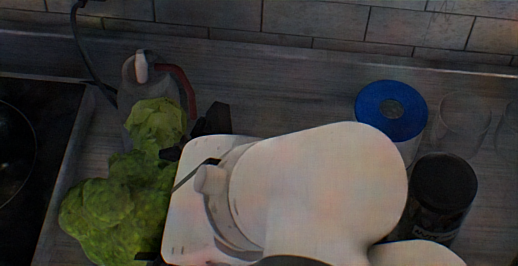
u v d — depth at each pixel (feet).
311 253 1.397
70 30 3.726
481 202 3.789
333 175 1.438
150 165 2.226
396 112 3.830
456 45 3.896
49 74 3.900
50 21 3.738
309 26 3.784
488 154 3.994
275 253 1.446
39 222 3.150
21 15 3.704
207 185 1.661
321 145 1.464
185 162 2.026
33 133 3.432
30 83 3.612
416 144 3.723
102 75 3.910
